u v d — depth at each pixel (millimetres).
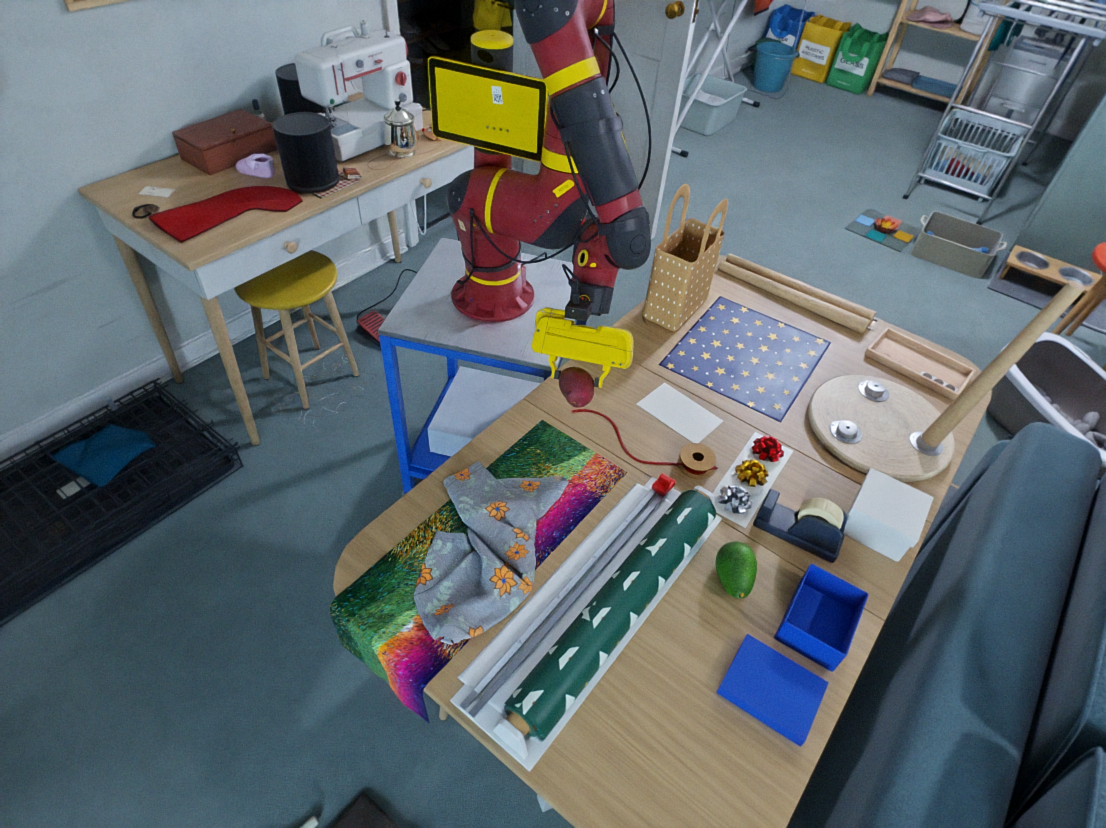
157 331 2293
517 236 1426
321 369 2559
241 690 1730
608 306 1326
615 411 1463
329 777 1605
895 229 3511
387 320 1651
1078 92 4381
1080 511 1281
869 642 1128
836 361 1627
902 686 1127
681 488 1328
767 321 1718
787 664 1070
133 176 2010
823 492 1344
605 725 1010
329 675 1770
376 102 2251
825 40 4786
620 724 1012
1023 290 3228
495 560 1148
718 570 1164
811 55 4892
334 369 2563
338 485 2193
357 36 2123
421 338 1613
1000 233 3342
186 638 1814
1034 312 3115
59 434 2249
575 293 1228
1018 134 3895
